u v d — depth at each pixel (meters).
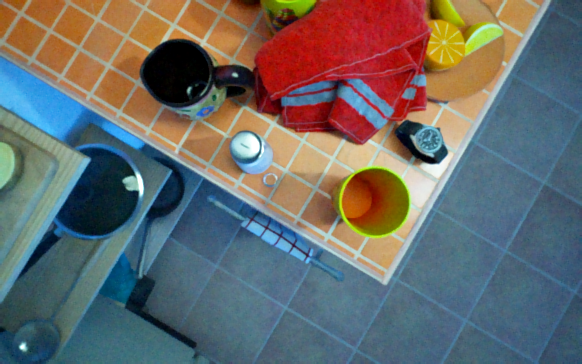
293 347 1.378
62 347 0.810
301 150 0.475
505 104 1.422
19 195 0.452
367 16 0.395
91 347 1.006
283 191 0.473
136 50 0.478
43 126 0.696
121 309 1.261
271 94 0.398
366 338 1.382
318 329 1.381
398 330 1.384
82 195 0.716
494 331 1.386
